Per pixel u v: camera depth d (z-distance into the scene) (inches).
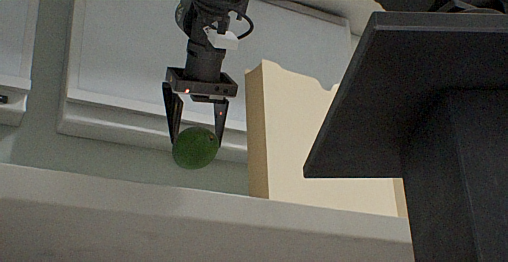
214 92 36.69
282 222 22.91
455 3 17.34
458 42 13.12
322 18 56.82
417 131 16.88
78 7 44.73
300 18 55.67
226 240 23.93
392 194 37.78
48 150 42.07
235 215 22.04
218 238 23.61
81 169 42.69
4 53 40.47
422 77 14.47
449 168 14.76
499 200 13.85
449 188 14.76
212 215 21.59
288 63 52.71
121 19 46.08
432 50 13.38
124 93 43.69
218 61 36.68
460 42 13.13
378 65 13.87
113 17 45.80
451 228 14.64
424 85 14.84
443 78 14.56
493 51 13.52
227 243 24.37
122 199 20.19
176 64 46.91
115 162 44.14
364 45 13.23
